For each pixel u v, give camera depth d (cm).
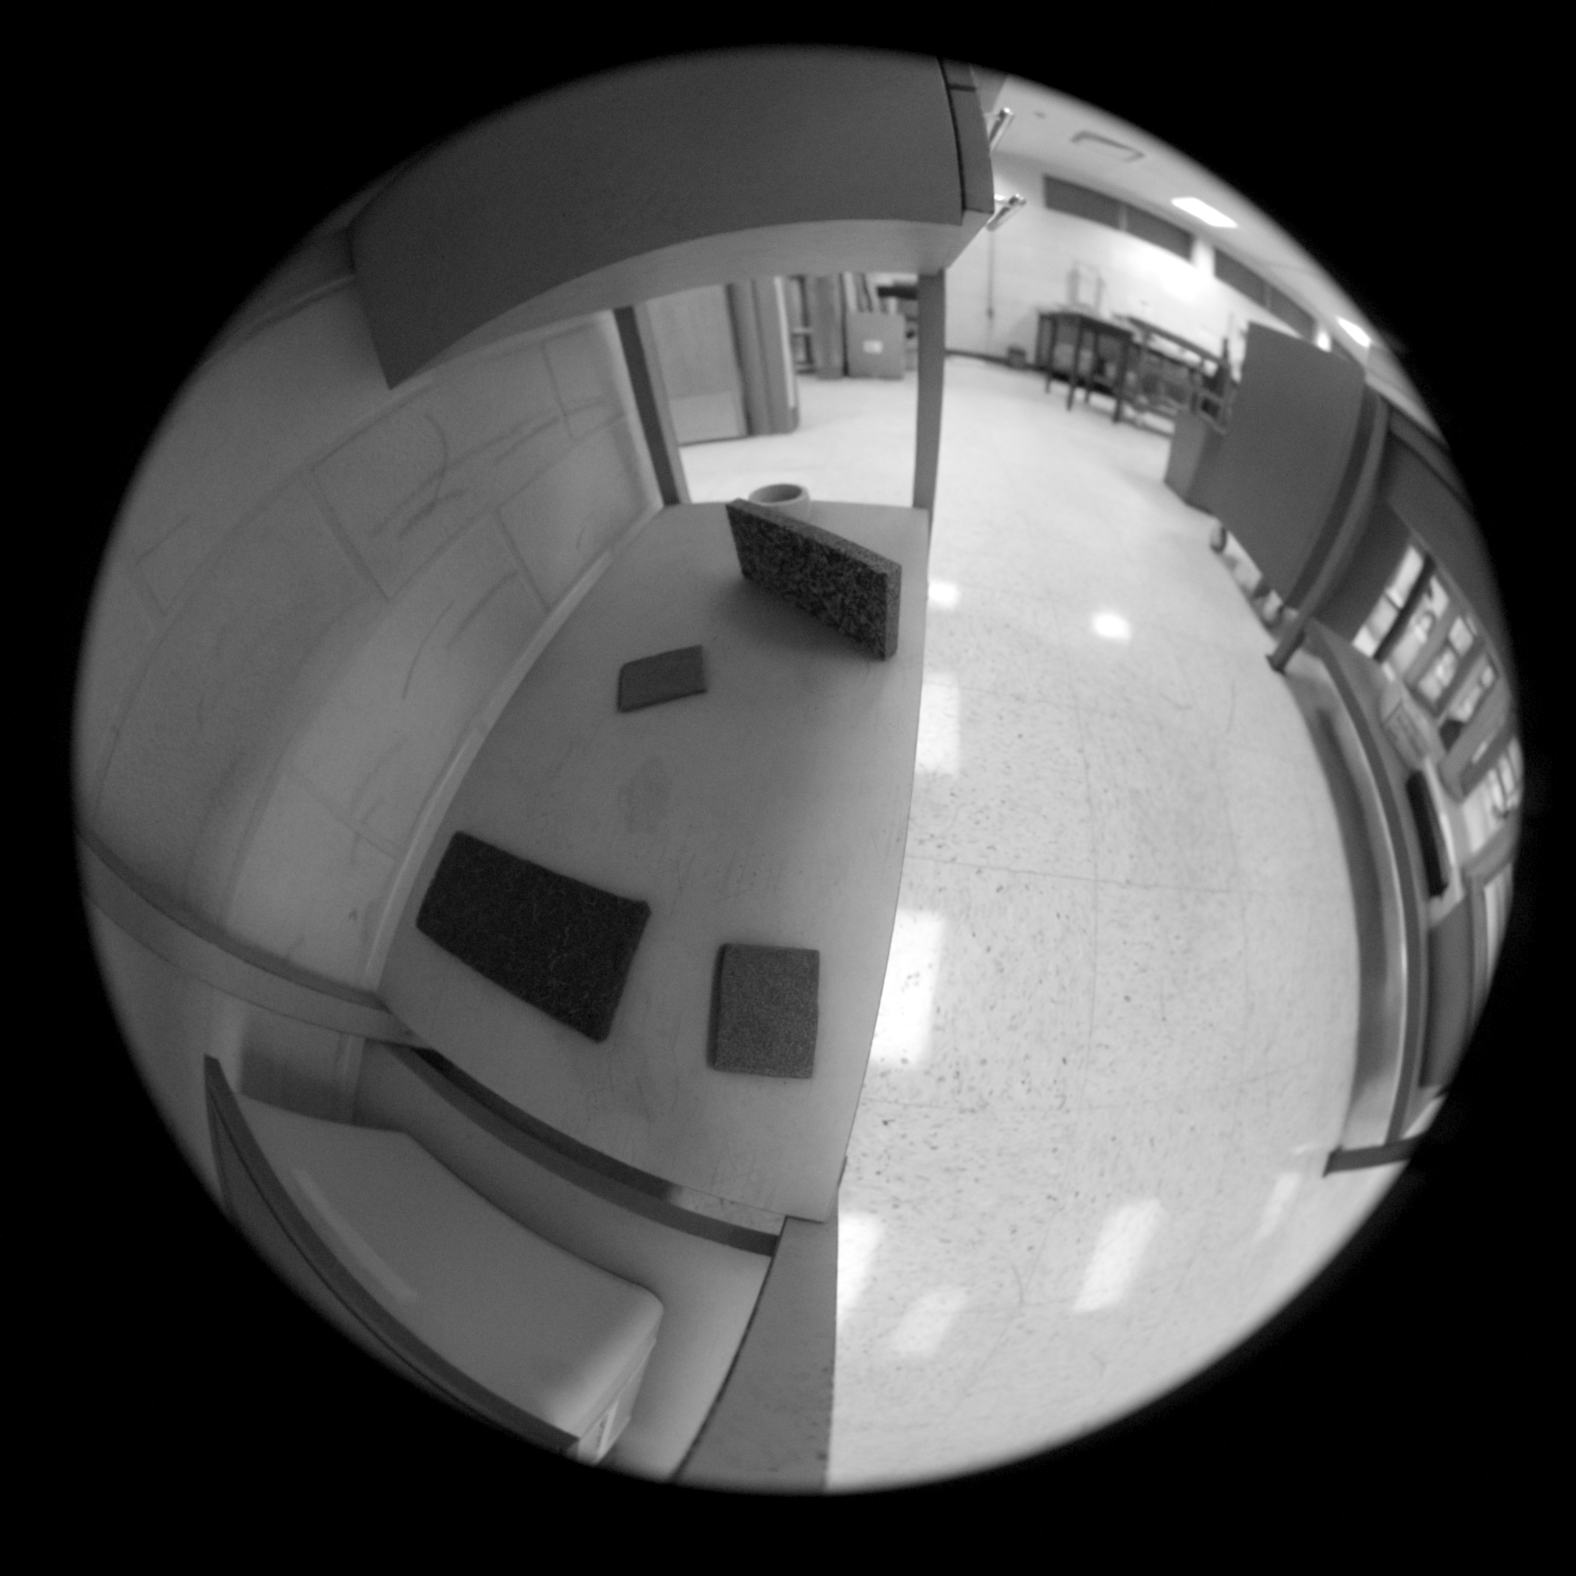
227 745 16.1
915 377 231.7
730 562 61.8
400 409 24.0
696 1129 25.8
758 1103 26.8
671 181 8.0
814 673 48.0
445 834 41.0
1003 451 135.9
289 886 23.5
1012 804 59.4
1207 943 43.7
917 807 60.6
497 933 33.5
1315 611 50.9
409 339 14.2
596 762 44.2
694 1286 17.6
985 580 87.2
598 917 34.0
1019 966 47.7
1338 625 56.9
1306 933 38.7
